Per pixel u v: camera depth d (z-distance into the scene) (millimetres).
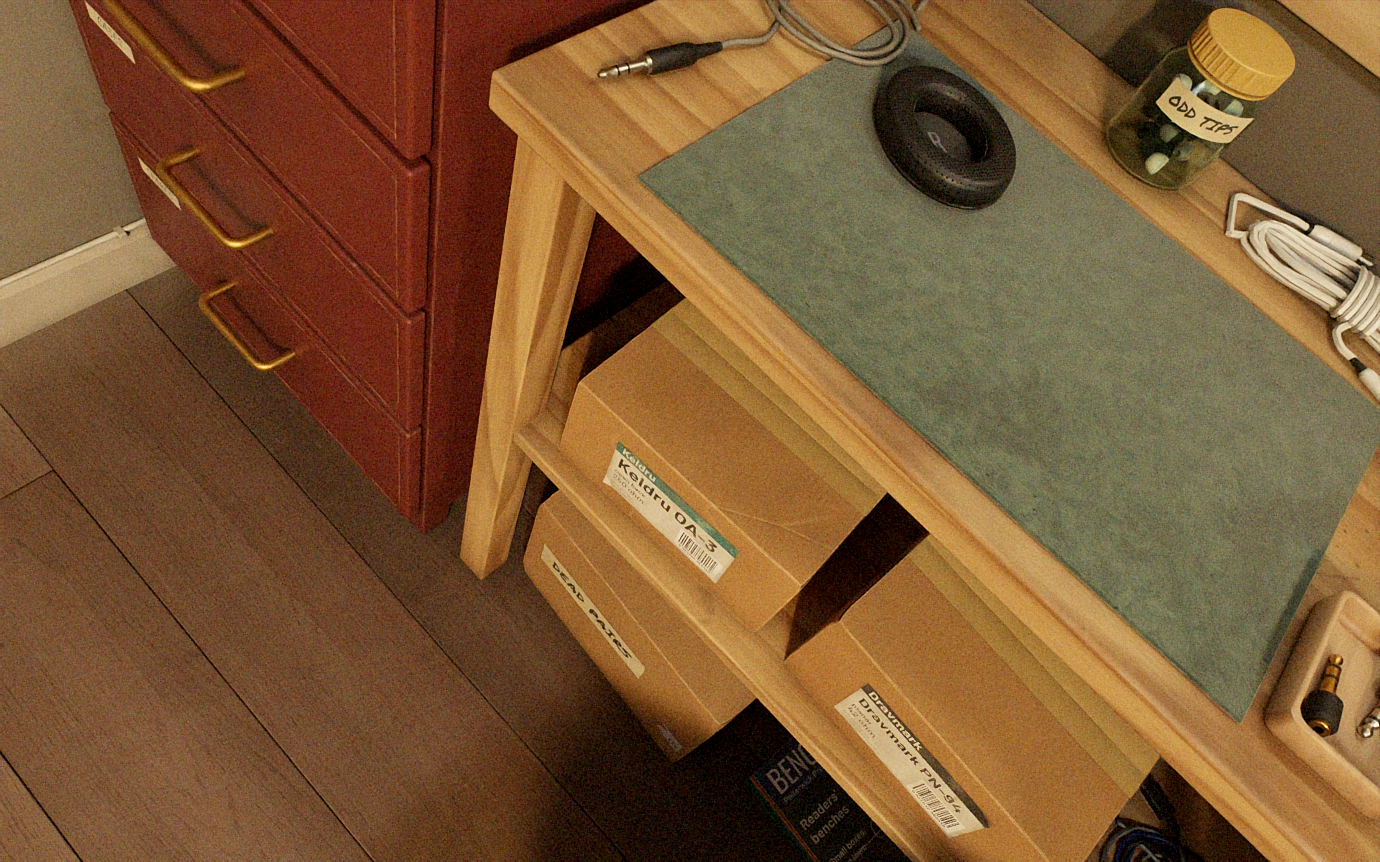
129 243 1150
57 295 1127
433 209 638
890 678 679
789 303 486
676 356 766
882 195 544
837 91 579
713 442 736
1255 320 579
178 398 1150
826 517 730
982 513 457
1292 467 525
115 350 1159
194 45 715
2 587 1001
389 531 1140
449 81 546
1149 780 816
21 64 902
